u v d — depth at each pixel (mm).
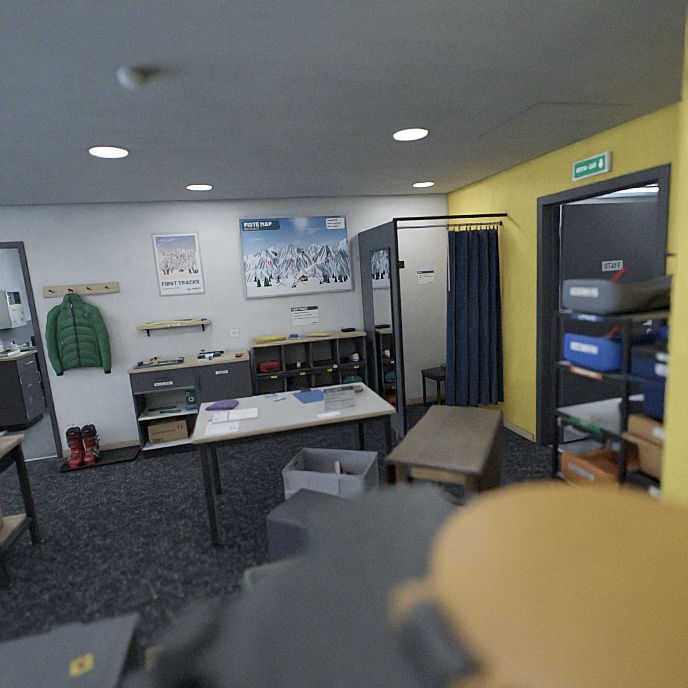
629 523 684
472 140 2949
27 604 2393
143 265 4391
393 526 845
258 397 3449
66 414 4411
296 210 4692
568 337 2371
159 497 3488
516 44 1670
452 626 530
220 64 1664
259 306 4741
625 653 464
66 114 2036
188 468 3991
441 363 5403
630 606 525
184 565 2630
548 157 3481
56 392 4359
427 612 526
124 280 4367
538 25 1544
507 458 3745
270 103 2075
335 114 2280
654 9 1493
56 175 3101
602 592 549
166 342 4553
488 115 2464
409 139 2813
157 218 4362
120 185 3545
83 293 4274
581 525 688
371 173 3751
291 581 676
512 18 1487
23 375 5444
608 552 622
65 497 3598
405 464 2141
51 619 2272
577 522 696
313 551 867
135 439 4615
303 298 4850
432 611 527
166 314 4513
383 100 2135
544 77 1995
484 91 2111
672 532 656
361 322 5062
